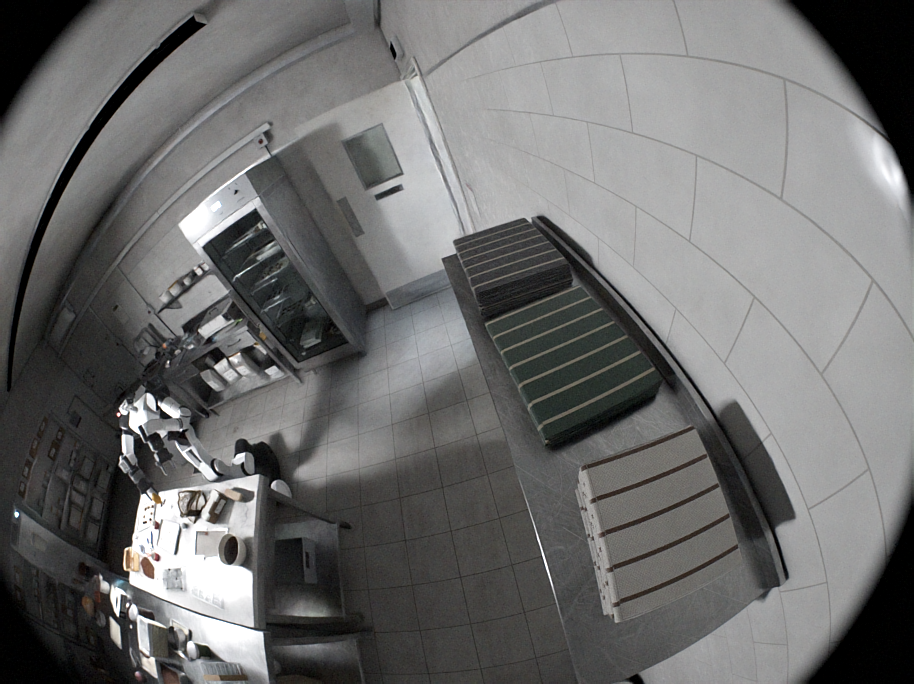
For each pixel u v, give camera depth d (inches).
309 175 89.87
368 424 94.48
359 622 53.66
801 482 4.93
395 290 123.88
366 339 122.98
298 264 82.29
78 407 109.66
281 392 119.26
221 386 121.81
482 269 22.54
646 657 6.05
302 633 47.20
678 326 12.79
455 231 111.16
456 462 77.30
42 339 82.84
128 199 67.21
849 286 2.52
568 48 9.58
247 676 21.57
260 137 73.84
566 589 9.79
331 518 65.73
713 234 8.16
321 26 49.01
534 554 55.89
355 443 91.10
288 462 93.73
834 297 3.25
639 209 12.41
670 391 13.83
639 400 14.19
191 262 98.89
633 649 6.62
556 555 11.00
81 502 82.26
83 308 88.28
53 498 61.15
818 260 3.58
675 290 12.11
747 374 8.30
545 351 16.96
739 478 8.58
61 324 80.90
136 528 47.22
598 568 9.12
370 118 76.94
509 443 15.47
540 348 17.21
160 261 93.36
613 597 6.78
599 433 14.06
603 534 8.36
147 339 116.66
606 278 19.30
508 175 30.49
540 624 44.51
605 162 13.18
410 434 87.41
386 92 71.81
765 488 7.18
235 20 24.10
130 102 24.22
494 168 34.25
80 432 105.76
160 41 14.35
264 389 124.83
